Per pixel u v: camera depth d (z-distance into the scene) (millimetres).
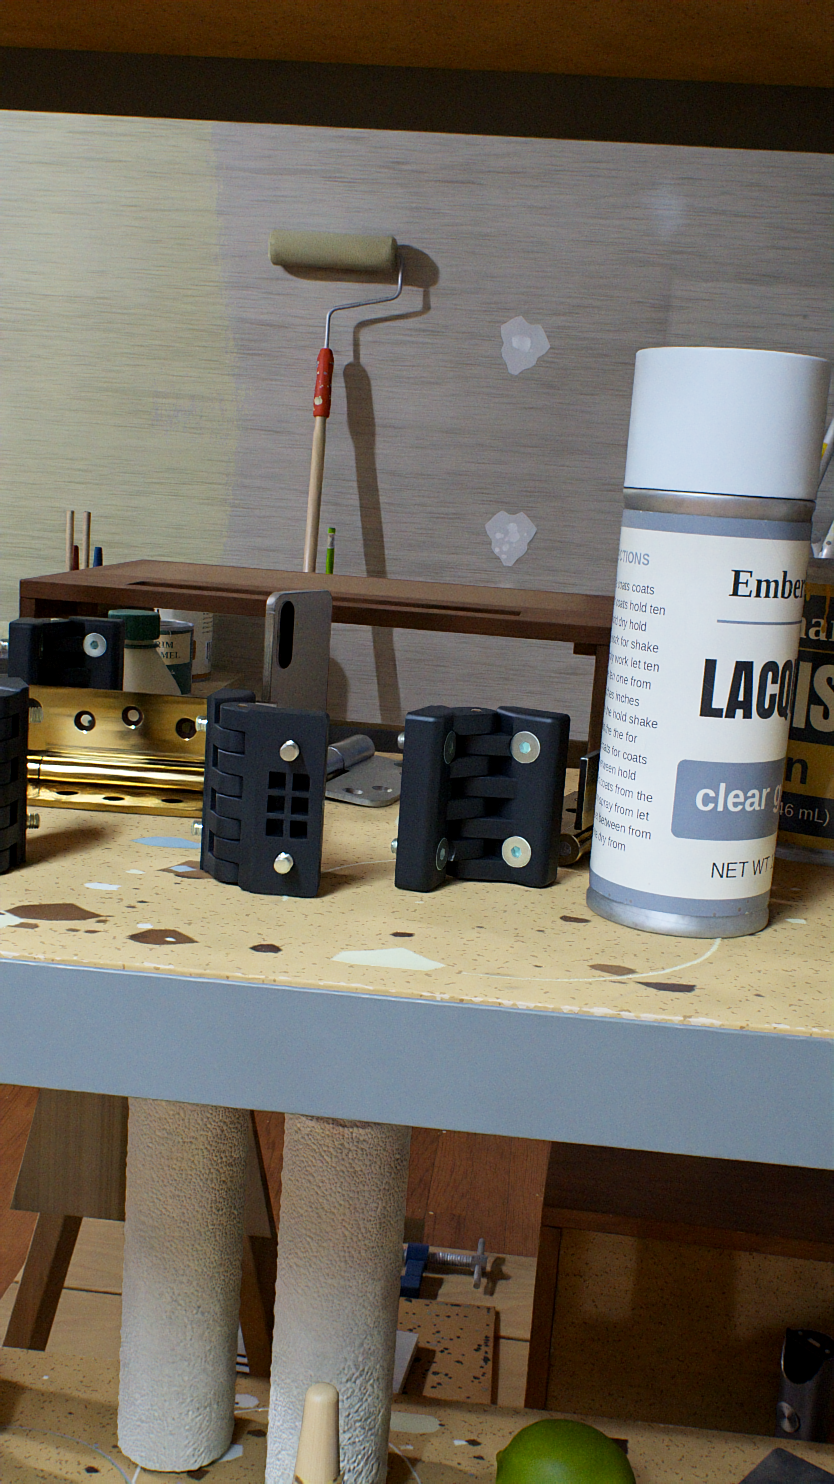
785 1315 1086
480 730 547
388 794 683
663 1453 830
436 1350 1248
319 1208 710
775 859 627
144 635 917
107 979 444
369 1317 724
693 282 2686
